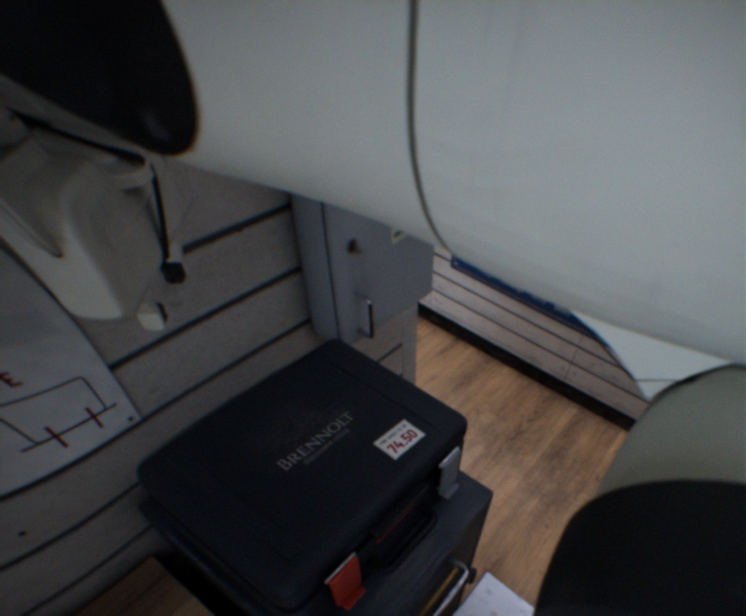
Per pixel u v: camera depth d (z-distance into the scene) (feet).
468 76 0.261
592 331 6.762
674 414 0.393
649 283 0.299
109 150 1.045
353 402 2.061
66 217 0.886
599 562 0.306
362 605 2.048
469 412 7.445
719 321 0.300
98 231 0.943
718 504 0.276
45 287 1.533
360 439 1.939
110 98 0.340
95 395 1.805
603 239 0.287
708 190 0.236
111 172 1.020
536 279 0.363
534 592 5.714
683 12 0.210
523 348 7.756
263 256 2.154
